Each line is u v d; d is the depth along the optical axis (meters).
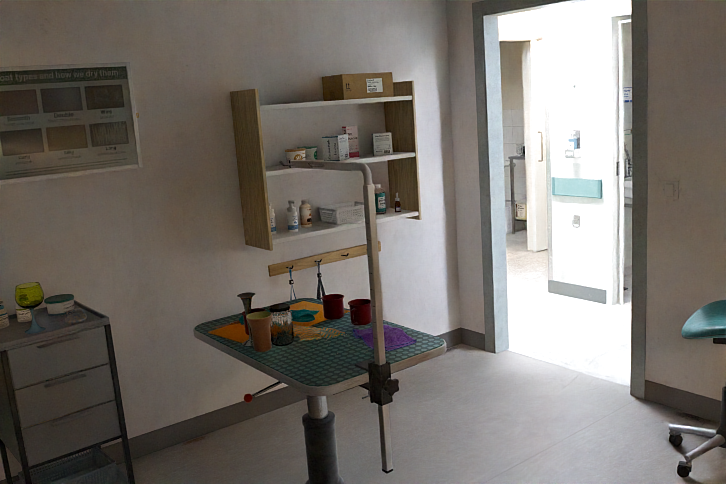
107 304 3.242
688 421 3.378
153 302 3.377
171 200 3.373
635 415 3.488
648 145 3.398
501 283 4.425
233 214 3.583
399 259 4.293
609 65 4.941
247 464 3.285
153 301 3.376
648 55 3.314
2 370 2.631
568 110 5.281
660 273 3.467
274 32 3.602
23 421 2.644
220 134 3.488
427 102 4.285
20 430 2.635
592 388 3.845
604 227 5.212
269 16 3.574
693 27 3.117
